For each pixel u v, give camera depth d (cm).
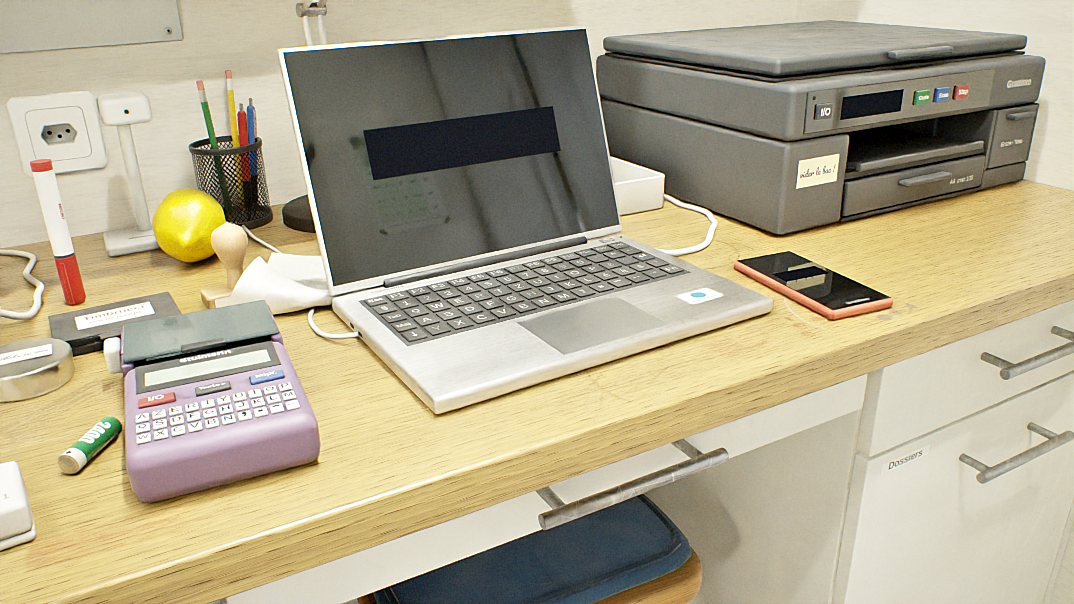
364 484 49.9
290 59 70.7
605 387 60.3
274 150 105.3
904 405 83.6
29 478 51.1
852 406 79.2
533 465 53.7
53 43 89.3
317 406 58.7
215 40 97.7
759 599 104.6
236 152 93.8
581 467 55.9
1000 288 75.8
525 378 59.5
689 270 77.5
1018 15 107.2
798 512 94.6
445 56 77.6
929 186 99.0
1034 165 109.7
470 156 79.1
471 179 79.2
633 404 57.9
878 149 100.3
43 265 87.8
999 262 82.0
